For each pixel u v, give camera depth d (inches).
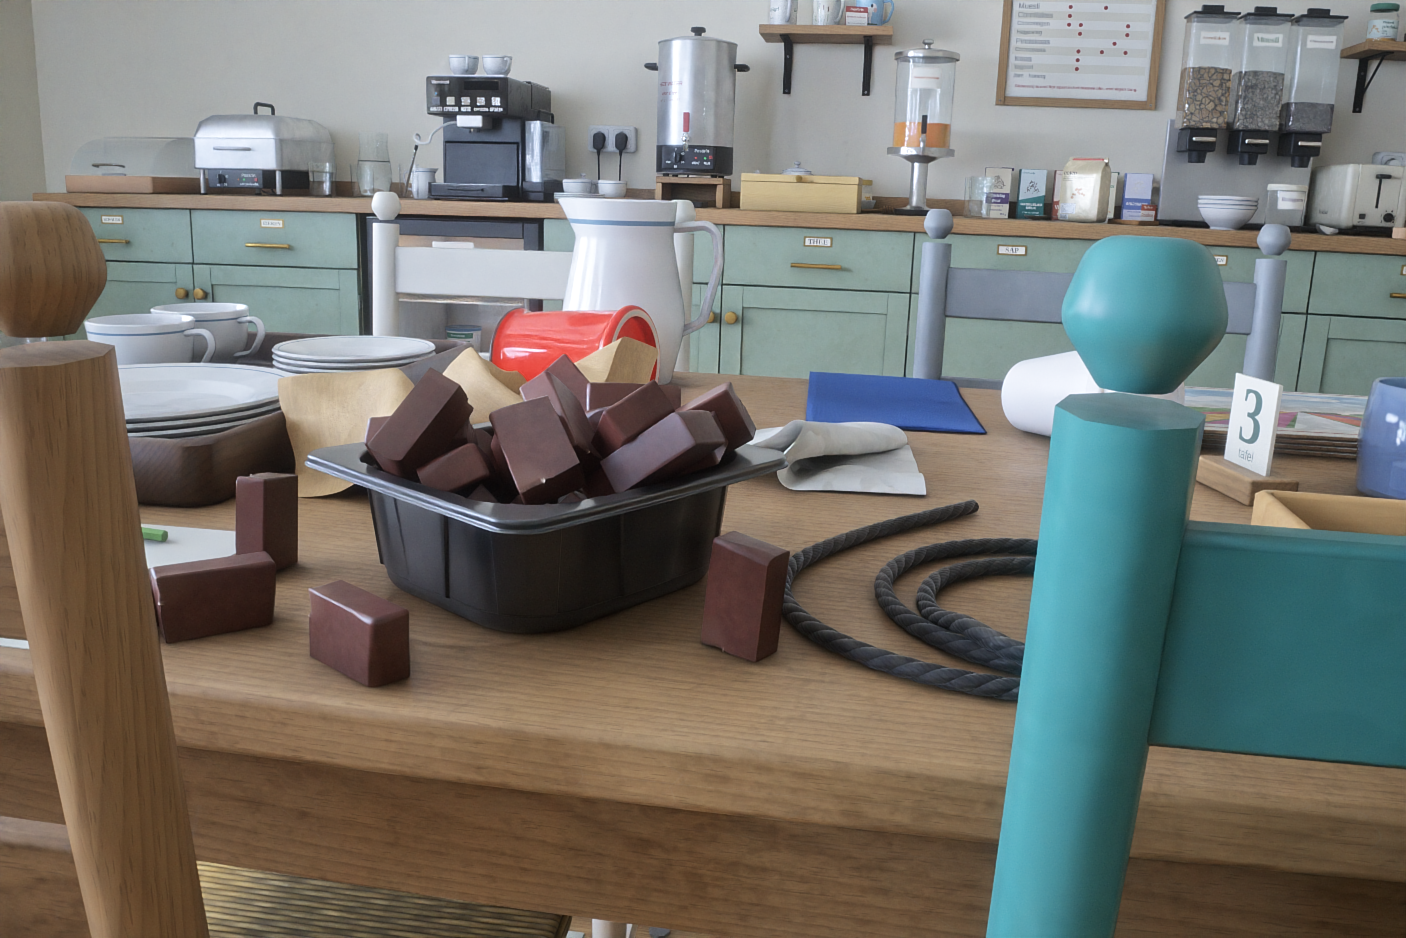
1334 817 13.48
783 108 130.98
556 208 114.43
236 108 141.81
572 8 132.13
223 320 38.39
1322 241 103.24
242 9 138.60
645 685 16.35
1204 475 29.38
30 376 9.97
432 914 28.93
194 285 123.74
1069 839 9.93
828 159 131.53
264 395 29.36
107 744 11.25
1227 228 107.99
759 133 132.10
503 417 18.74
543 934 28.32
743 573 17.06
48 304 9.92
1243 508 27.20
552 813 17.53
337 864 18.46
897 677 16.89
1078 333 8.86
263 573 17.80
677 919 17.63
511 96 118.43
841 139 130.75
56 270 9.82
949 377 47.81
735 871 17.24
